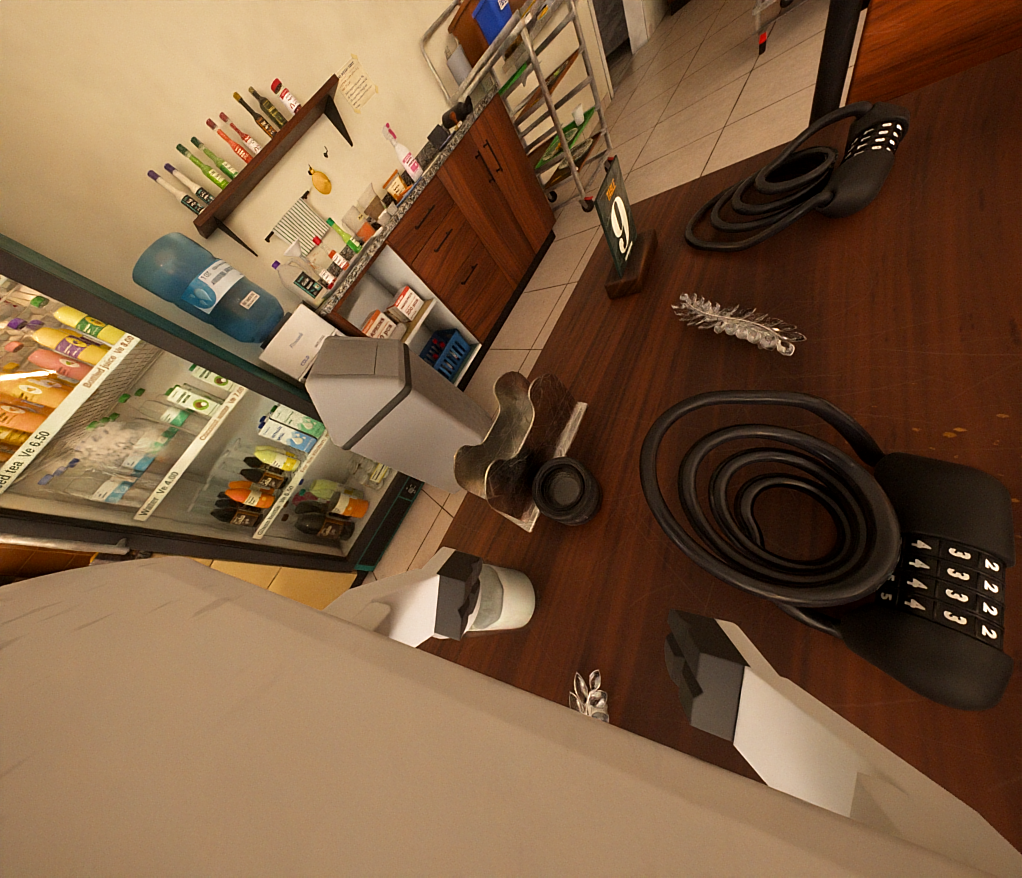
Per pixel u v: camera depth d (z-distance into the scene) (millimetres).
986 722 96
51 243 993
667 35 2715
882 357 157
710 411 198
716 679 59
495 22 1376
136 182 1083
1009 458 118
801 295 198
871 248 185
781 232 230
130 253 1107
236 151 1167
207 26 1116
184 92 1113
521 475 221
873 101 280
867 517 114
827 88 287
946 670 91
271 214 1350
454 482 1303
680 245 292
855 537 118
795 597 106
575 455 247
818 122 217
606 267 351
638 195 1676
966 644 90
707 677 59
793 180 214
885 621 104
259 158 1172
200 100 1142
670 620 75
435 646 241
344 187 1517
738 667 58
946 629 93
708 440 141
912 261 169
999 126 175
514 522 248
